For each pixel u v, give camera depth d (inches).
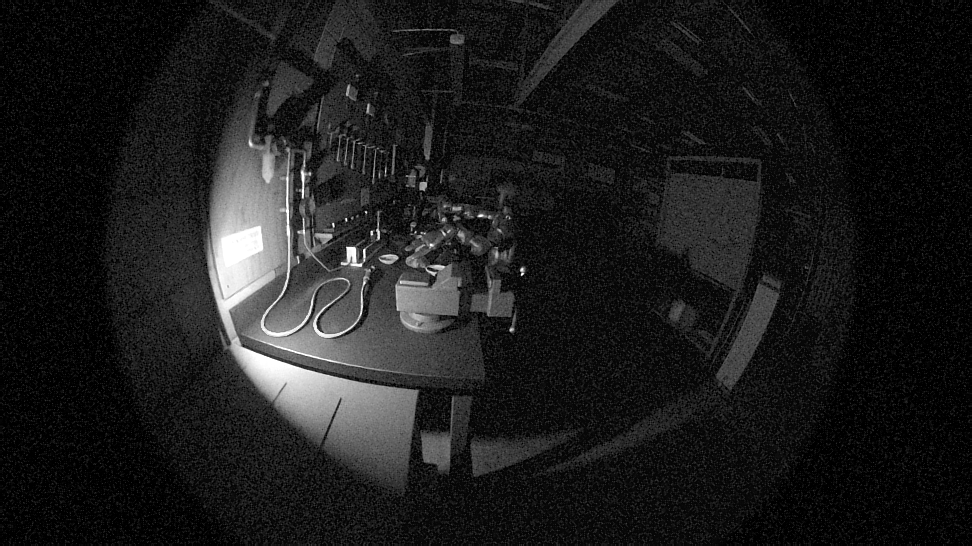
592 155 469.27
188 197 9.22
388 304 28.77
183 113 5.55
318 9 15.68
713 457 24.40
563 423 47.55
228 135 12.07
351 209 49.10
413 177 103.23
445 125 243.83
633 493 24.81
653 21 97.99
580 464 35.30
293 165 25.31
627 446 37.61
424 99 128.82
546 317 99.99
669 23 83.64
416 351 21.13
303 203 27.28
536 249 216.68
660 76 187.77
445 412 41.80
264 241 21.58
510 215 49.37
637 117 306.06
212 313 12.98
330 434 10.21
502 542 19.08
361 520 5.50
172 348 6.68
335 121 33.79
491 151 447.76
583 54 201.52
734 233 51.54
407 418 13.19
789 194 181.35
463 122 431.22
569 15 41.33
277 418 9.51
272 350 16.68
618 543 14.35
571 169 476.79
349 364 17.59
